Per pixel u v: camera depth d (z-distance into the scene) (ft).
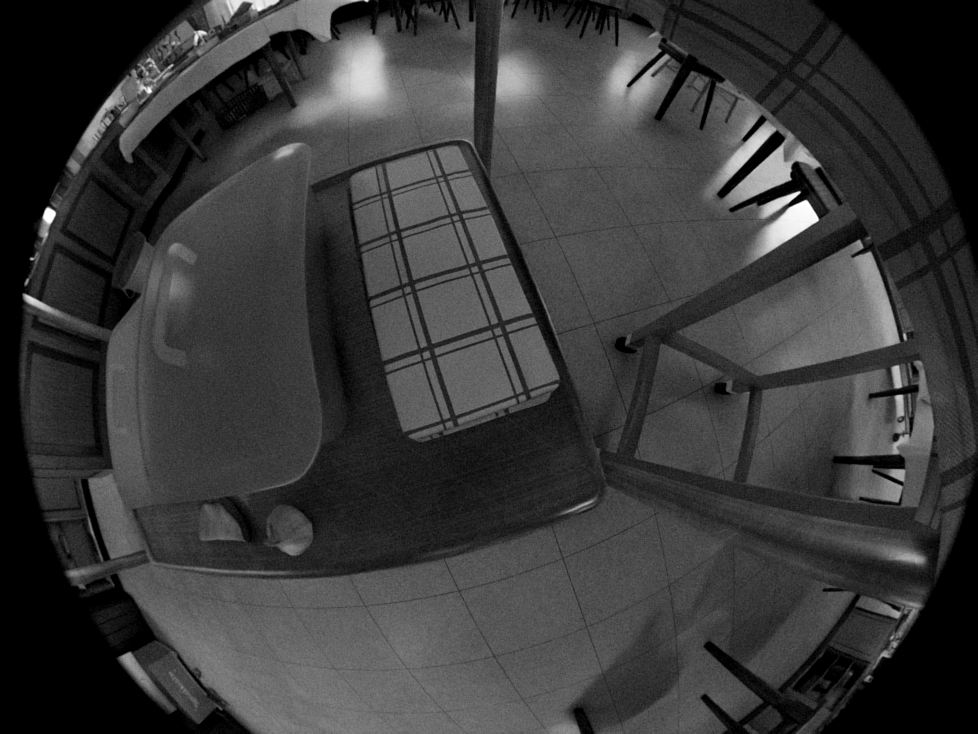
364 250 0.757
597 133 3.375
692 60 2.100
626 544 2.432
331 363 0.818
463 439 0.814
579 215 3.014
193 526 0.636
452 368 0.718
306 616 1.980
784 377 1.783
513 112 3.328
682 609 2.301
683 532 2.484
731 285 1.223
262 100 3.294
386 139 3.070
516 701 1.945
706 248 3.136
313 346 0.729
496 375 0.722
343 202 0.921
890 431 3.277
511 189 3.009
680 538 2.470
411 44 3.854
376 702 1.758
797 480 2.694
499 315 0.747
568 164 3.168
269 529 0.589
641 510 2.503
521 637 2.173
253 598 1.909
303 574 0.670
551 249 2.896
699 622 2.261
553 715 1.889
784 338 3.048
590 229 2.989
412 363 0.710
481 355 0.729
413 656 2.023
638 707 1.912
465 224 0.789
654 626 2.248
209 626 1.568
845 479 2.794
